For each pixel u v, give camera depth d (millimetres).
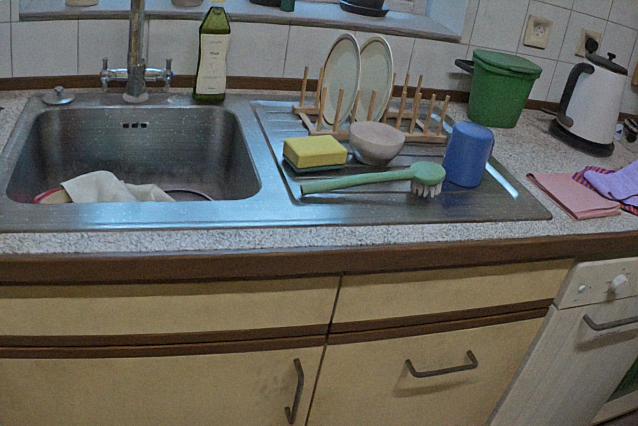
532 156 1119
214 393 851
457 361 977
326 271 736
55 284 658
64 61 1046
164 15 1056
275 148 961
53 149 1008
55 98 993
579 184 1013
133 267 652
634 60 1427
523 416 1185
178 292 718
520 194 945
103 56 1066
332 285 782
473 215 852
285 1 1136
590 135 1188
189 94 1106
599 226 897
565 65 1375
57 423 807
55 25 998
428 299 855
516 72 1136
